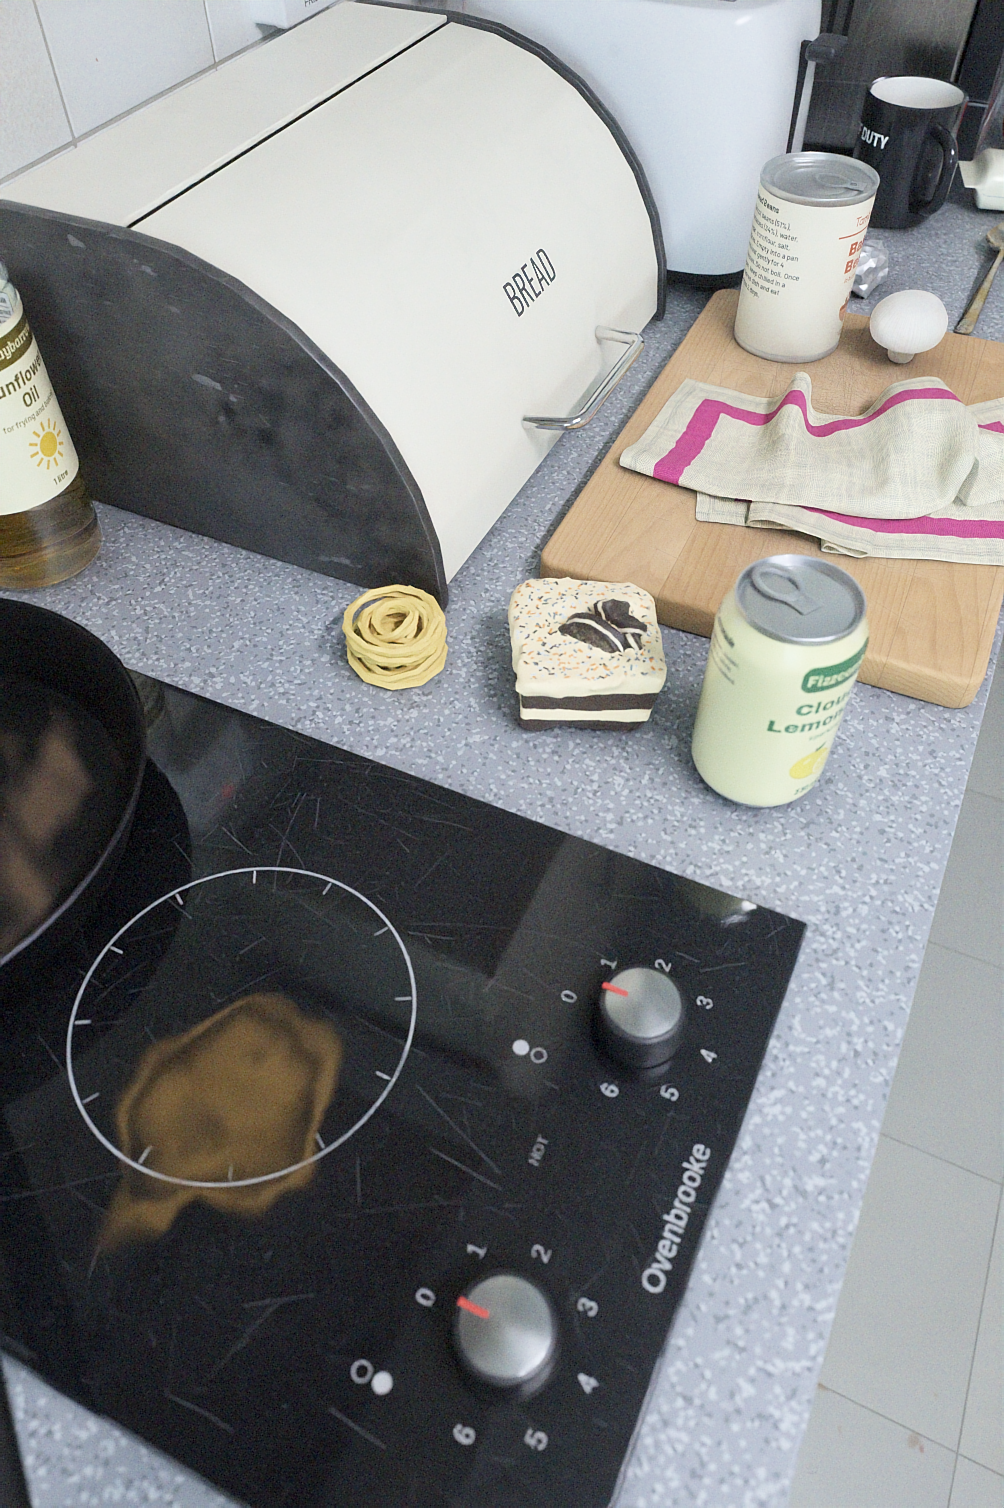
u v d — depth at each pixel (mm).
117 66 679
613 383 666
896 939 472
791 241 682
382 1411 353
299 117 748
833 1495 1089
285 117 616
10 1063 433
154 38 698
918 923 477
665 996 426
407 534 578
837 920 479
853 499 613
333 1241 388
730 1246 390
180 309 535
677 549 613
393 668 581
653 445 674
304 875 491
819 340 732
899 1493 1090
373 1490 339
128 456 636
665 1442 351
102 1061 433
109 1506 341
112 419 618
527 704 533
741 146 769
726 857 501
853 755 541
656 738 549
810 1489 1093
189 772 531
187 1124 416
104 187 555
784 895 487
